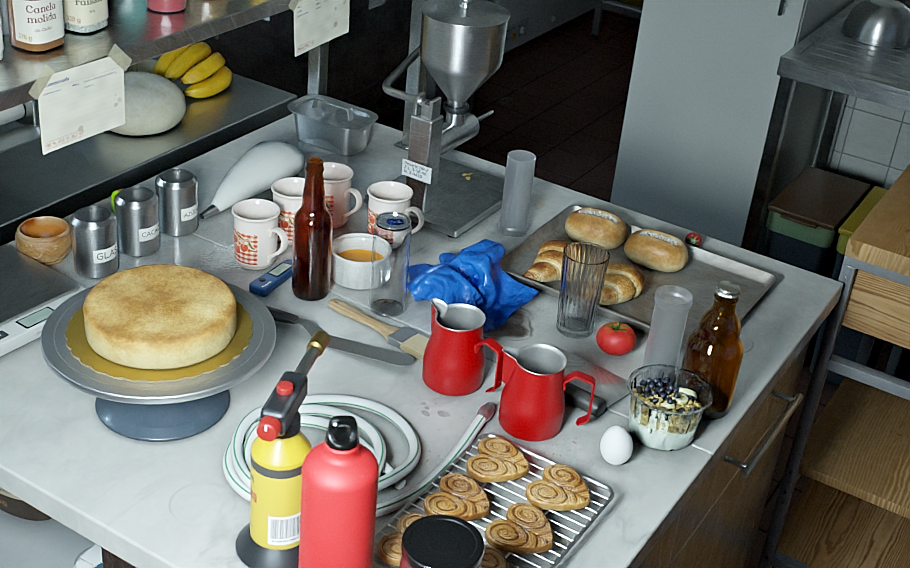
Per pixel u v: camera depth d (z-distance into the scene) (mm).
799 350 2007
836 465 2404
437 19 2069
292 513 1414
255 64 4095
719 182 3563
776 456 2324
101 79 1679
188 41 1803
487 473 1570
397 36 4351
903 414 2572
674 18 3442
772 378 1890
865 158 3870
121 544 1475
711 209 3610
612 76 5468
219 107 2576
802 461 2405
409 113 2450
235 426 1666
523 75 5383
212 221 2151
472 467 1580
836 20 3463
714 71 3439
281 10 1963
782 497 2418
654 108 3582
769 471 2314
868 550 2528
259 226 1976
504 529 1483
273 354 1820
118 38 1737
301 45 2036
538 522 1498
